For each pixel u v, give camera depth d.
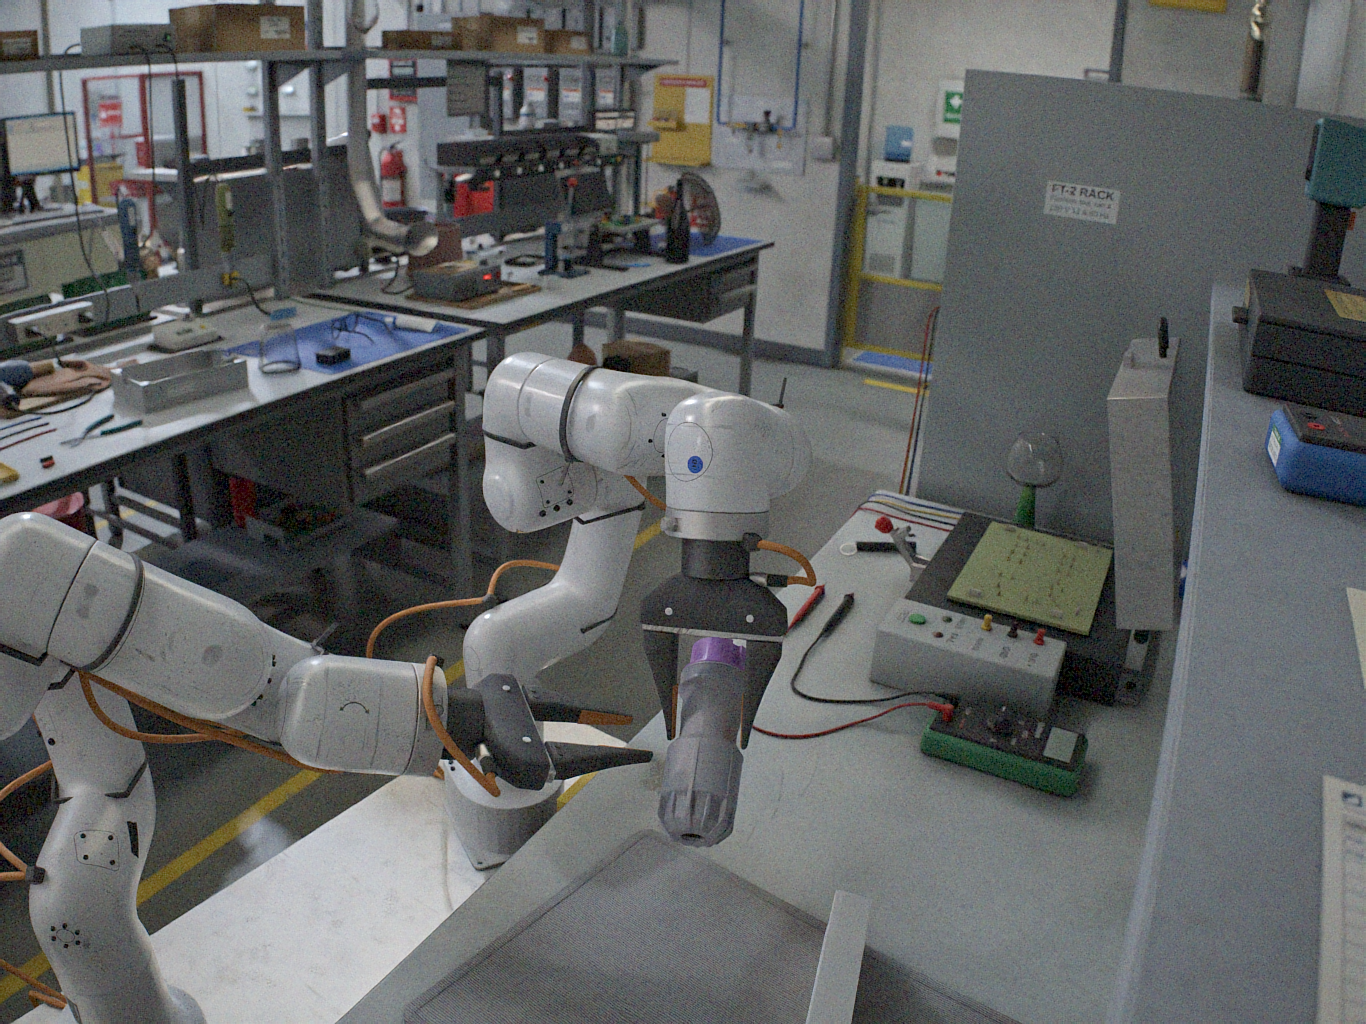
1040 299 1.512
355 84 2.871
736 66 5.345
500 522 0.930
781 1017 0.736
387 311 2.918
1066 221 1.453
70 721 0.726
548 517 0.919
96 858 0.679
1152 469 1.036
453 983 0.755
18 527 0.559
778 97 5.292
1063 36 7.139
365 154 2.969
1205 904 0.256
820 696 1.156
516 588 3.229
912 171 7.853
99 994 0.678
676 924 0.825
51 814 2.111
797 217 5.476
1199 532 0.492
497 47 3.138
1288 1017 0.218
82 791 0.736
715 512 0.730
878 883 0.880
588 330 6.283
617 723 0.775
